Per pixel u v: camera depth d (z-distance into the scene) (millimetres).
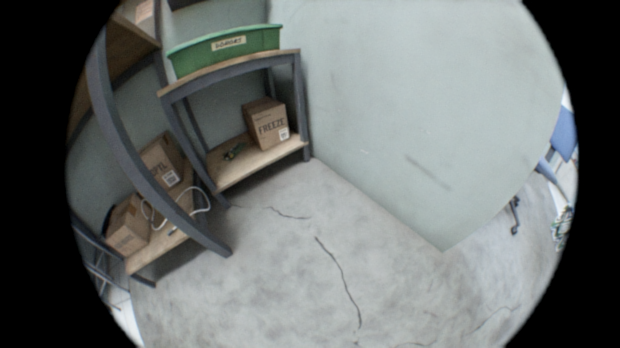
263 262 440
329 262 446
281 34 547
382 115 411
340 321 283
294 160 864
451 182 308
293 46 539
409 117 343
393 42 261
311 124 743
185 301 236
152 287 187
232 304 297
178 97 277
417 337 175
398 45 256
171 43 293
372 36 290
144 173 154
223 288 337
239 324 243
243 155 696
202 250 436
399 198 501
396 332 217
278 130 708
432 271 355
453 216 327
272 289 366
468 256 340
